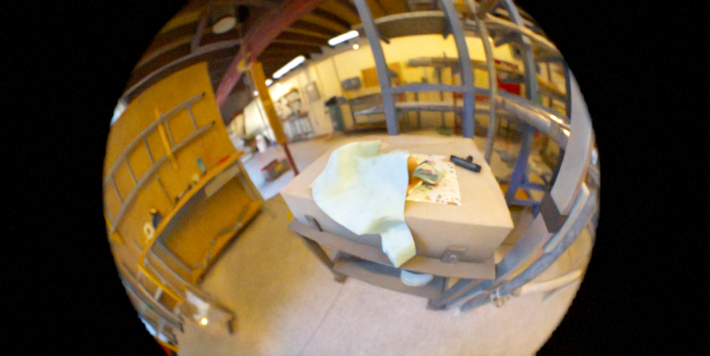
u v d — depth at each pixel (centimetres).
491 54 23.3
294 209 45.4
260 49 106.3
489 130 49.6
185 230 78.9
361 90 309.3
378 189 29.4
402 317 54.7
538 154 106.3
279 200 183.3
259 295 77.2
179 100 52.2
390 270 63.4
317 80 332.2
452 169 30.7
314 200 35.2
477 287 26.4
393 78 256.6
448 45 147.7
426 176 29.6
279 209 166.1
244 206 144.8
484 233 17.8
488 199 20.3
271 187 224.1
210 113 93.5
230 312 59.3
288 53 224.9
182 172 76.9
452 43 139.4
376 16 136.6
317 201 32.0
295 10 60.1
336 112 339.0
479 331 27.3
